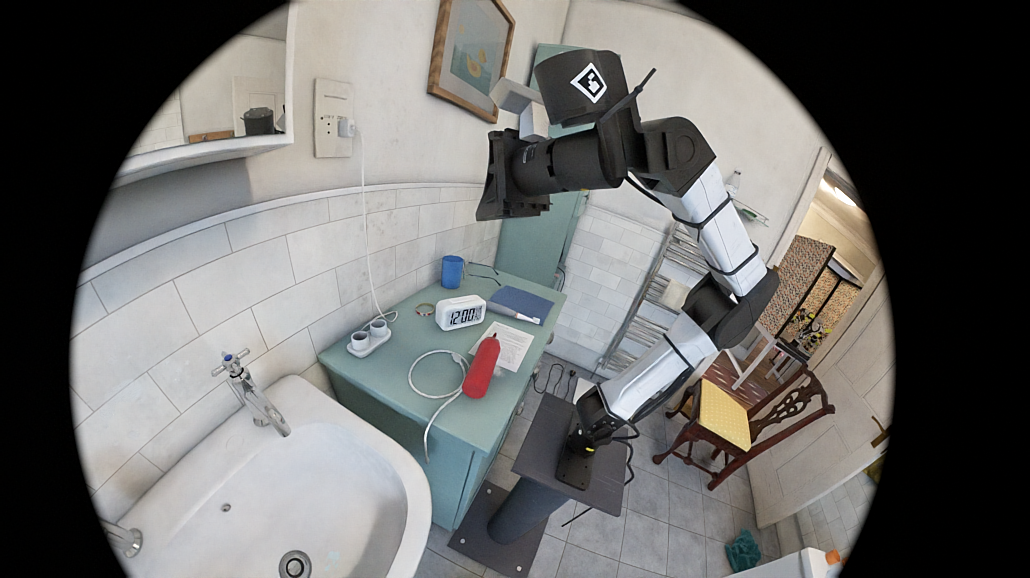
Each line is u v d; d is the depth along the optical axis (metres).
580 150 0.164
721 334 0.258
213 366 0.306
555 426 0.549
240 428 0.347
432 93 0.445
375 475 0.432
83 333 0.104
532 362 0.633
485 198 0.299
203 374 0.292
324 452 0.441
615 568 0.916
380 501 0.431
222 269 0.270
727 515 1.115
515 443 1.392
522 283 1.005
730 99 0.605
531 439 0.515
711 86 0.615
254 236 0.296
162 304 0.200
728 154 0.785
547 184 0.213
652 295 1.354
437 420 0.462
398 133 0.457
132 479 0.182
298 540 0.348
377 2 0.198
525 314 0.802
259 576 0.278
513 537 0.856
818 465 0.777
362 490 0.442
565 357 2.030
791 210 0.735
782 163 0.637
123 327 0.155
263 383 0.418
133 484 0.183
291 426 0.380
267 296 0.365
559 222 1.100
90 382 0.120
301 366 0.502
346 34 0.213
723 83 0.571
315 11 0.148
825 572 0.362
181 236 0.192
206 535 0.241
